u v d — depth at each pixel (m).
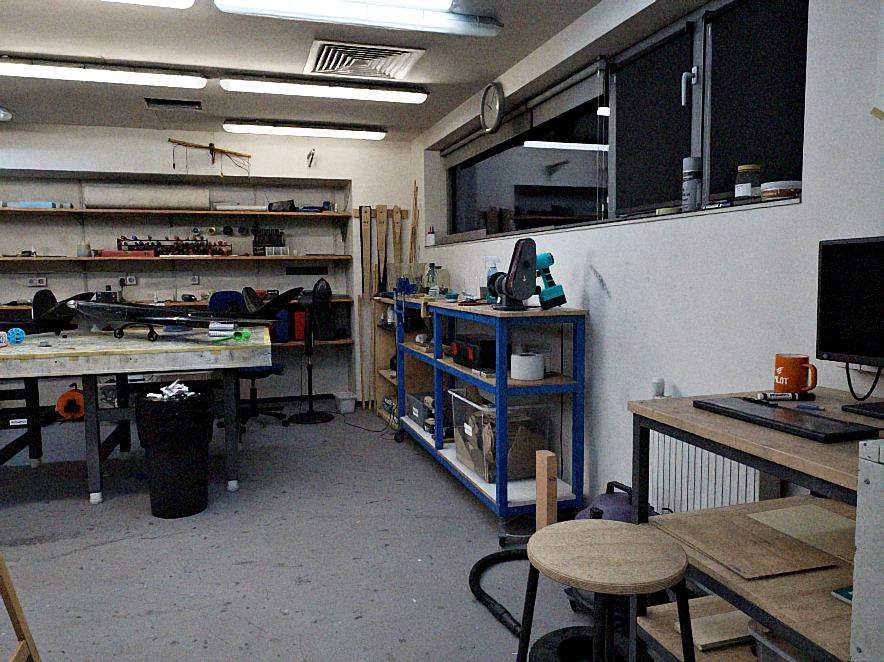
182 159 5.392
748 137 2.318
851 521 1.627
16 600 1.910
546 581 2.609
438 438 3.835
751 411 1.437
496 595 2.501
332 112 4.817
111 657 2.122
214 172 5.461
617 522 1.486
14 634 2.263
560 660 1.942
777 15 2.171
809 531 1.568
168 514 3.306
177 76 3.723
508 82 3.834
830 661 1.109
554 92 3.576
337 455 4.419
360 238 5.847
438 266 4.998
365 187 5.855
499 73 3.897
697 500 2.201
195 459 3.333
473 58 3.616
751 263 2.083
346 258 5.858
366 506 3.459
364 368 5.984
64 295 5.633
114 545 2.994
